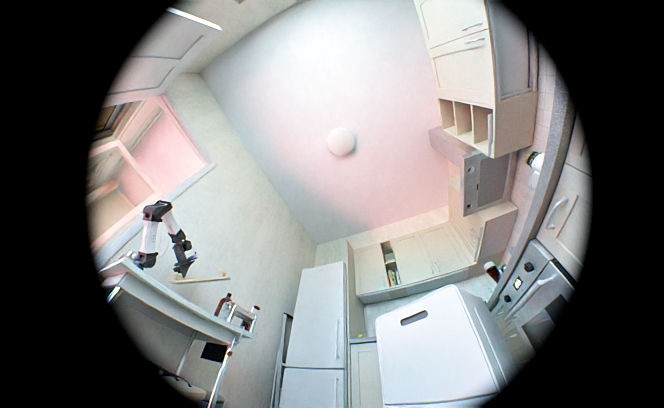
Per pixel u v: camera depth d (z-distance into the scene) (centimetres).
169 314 53.4
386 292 191.2
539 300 48.0
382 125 210.6
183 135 145.4
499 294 80.5
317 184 262.5
